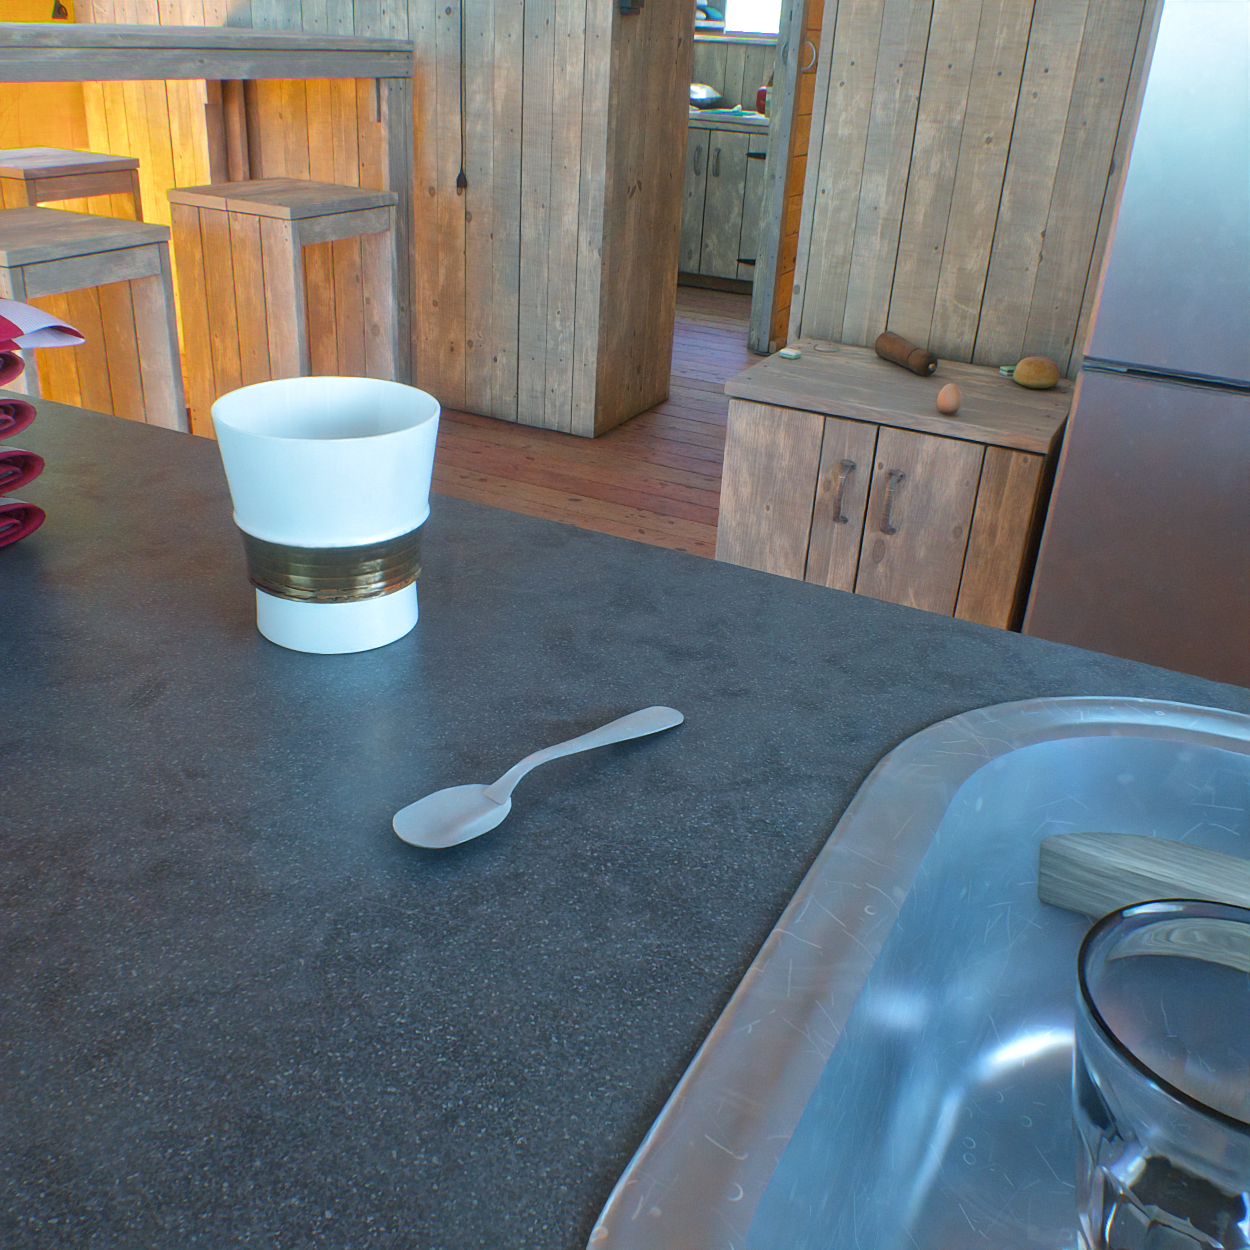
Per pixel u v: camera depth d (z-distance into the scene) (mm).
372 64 3375
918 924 405
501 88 3505
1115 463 1930
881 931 367
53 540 597
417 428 477
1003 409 2280
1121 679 524
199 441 741
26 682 474
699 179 5808
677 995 341
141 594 549
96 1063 308
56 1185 276
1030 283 2479
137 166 3533
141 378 2679
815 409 2299
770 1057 319
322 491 467
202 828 397
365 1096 303
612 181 3512
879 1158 414
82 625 519
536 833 404
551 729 464
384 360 3321
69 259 2324
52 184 3303
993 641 551
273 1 3736
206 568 577
